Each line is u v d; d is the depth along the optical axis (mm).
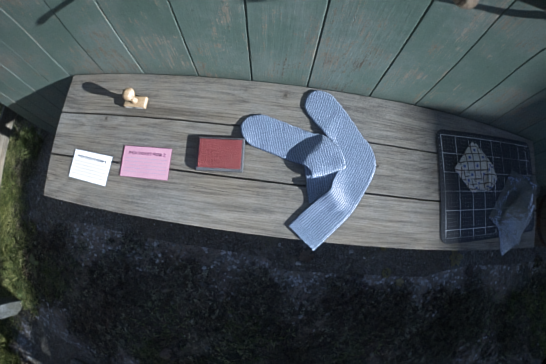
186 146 726
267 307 1447
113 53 662
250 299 1457
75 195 704
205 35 583
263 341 1413
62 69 737
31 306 1414
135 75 766
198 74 769
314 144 708
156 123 738
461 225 680
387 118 737
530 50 368
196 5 488
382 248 1503
